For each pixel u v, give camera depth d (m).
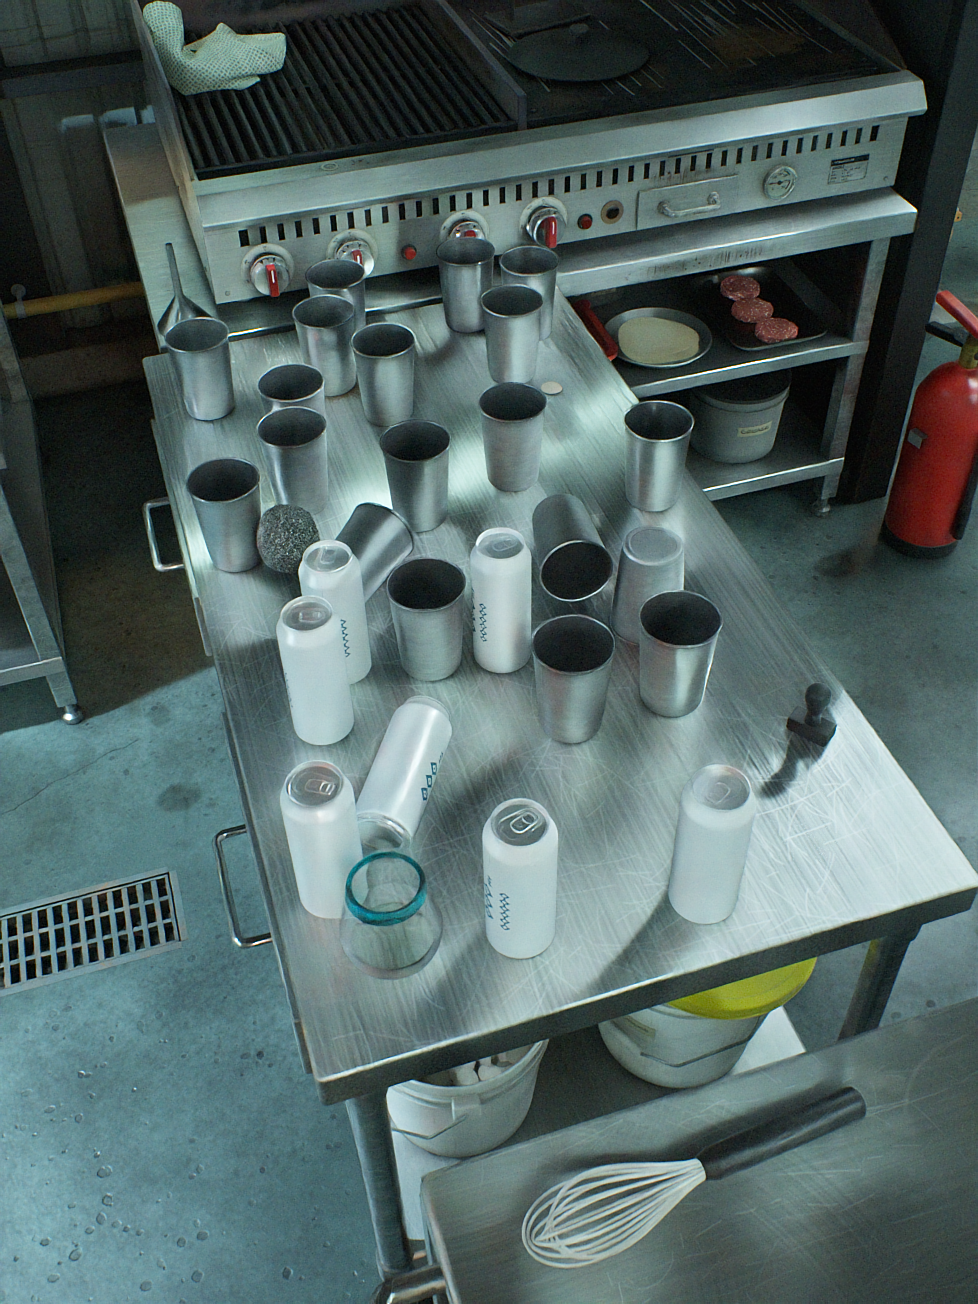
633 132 2.044
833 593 2.608
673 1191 0.840
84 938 2.075
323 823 1.154
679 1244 0.846
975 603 2.579
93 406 3.134
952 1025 0.951
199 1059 1.921
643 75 2.216
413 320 2.046
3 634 2.329
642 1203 0.858
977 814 2.209
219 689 2.456
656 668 1.389
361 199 1.959
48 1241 1.739
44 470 2.956
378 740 1.426
